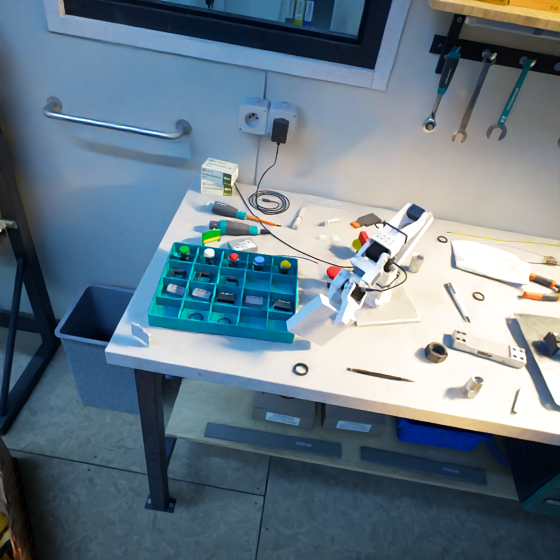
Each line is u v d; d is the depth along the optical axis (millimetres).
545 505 1157
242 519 1532
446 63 1071
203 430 1500
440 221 1389
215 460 1667
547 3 929
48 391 1780
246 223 1254
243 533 1501
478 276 1215
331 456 1488
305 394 903
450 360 988
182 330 953
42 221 1612
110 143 1379
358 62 1166
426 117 1215
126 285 1772
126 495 1540
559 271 1279
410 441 1554
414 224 927
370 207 1395
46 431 1664
